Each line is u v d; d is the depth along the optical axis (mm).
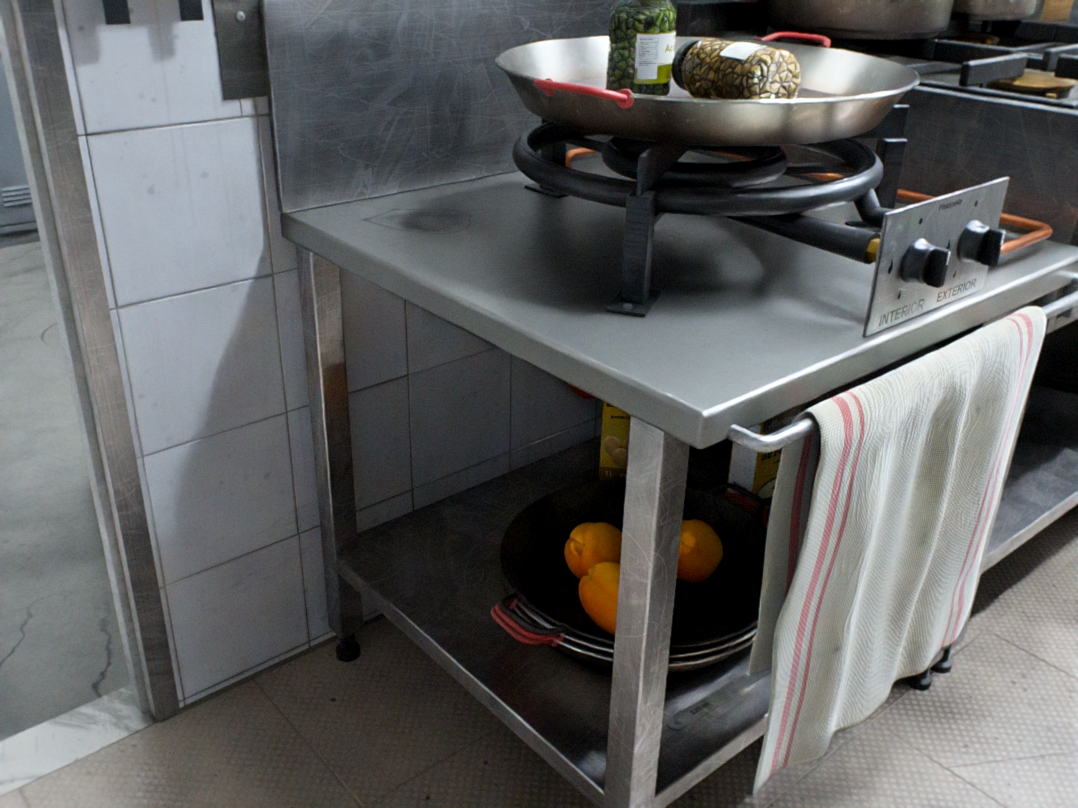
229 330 1308
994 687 1561
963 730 1478
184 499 1353
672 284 1081
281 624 1540
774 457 1543
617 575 1253
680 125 979
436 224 1254
